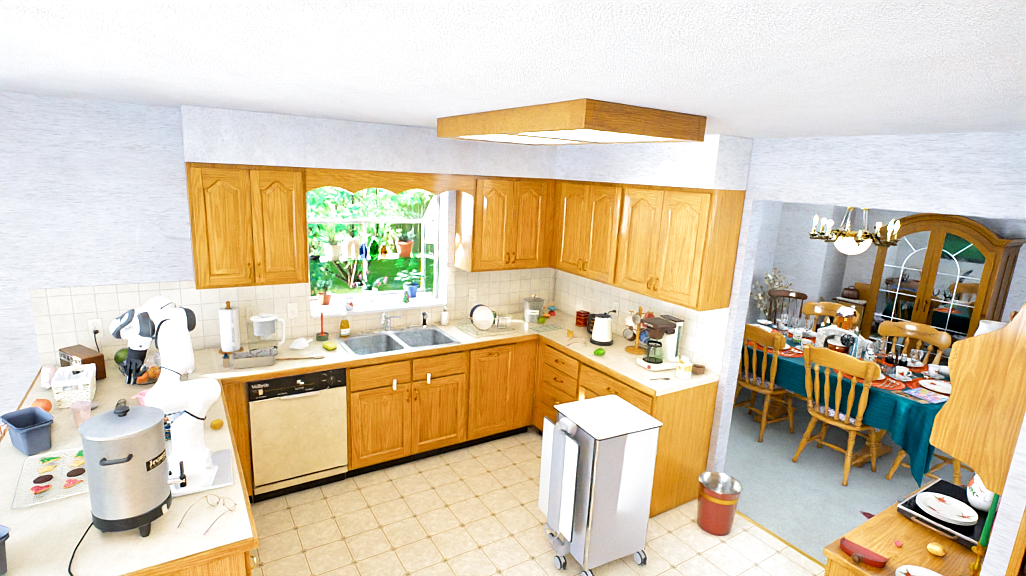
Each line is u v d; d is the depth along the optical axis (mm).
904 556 2021
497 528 3355
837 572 2020
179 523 1876
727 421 3693
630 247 3794
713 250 3300
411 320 4377
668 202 3473
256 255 3358
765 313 6790
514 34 1094
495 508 3553
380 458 3808
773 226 6848
